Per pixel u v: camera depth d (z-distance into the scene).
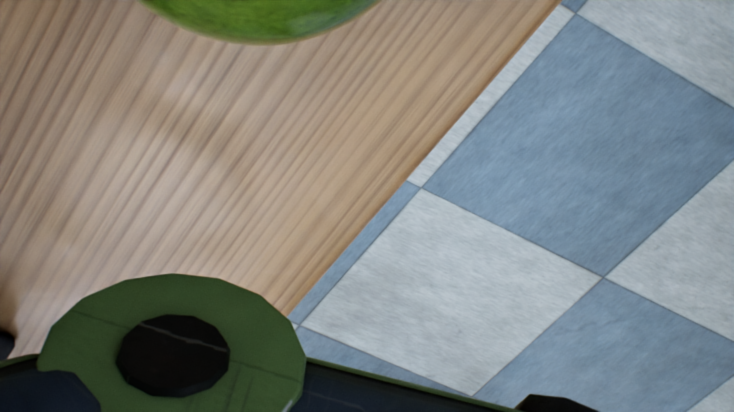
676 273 1.473
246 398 0.057
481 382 1.617
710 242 1.436
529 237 1.426
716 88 1.274
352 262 1.451
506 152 1.332
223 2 0.143
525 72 1.255
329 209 0.248
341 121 0.232
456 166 1.345
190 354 0.058
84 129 0.232
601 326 1.540
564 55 1.241
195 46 0.219
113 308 0.061
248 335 0.060
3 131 0.232
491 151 1.331
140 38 0.218
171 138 0.234
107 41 0.218
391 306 1.508
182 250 0.256
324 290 1.485
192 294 0.063
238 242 0.255
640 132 1.315
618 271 1.469
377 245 1.431
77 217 0.249
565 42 1.229
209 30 0.152
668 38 1.228
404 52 0.221
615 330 1.546
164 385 0.056
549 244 1.434
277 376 0.058
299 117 0.231
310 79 0.225
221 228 0.252
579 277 1.475
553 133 1.314
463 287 1.485
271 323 0.061
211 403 0.056
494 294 1.495
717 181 1.367
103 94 0.227
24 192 0.244
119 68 0.222
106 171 0.240
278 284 0.264
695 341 1.564
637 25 1.216
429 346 1.563
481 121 1.301
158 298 0.062
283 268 0.260
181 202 0.246
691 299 1.507
